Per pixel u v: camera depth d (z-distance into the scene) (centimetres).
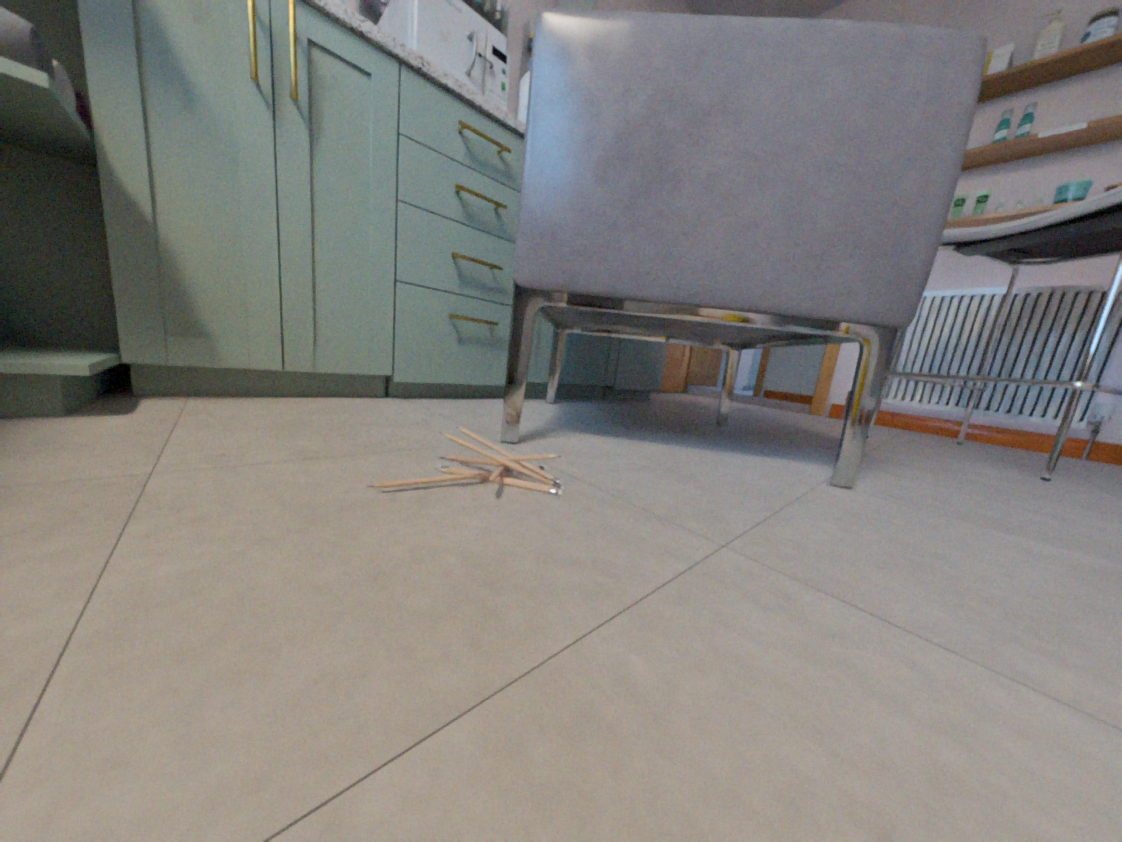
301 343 86.8
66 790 13.5
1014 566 42.2
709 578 32.4
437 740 16.6
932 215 55.9
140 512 32.3
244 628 21.5
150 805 13.3
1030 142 154.5
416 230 98.4
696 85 55.8
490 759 16.1
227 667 19.0
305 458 50.3
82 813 12.9
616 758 16.8
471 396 126.8
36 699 16.4
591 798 15.1
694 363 454.3
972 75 52.7
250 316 79.7
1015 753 19.3
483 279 114.6
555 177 60.1
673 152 57.6
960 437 157.5
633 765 16.6
